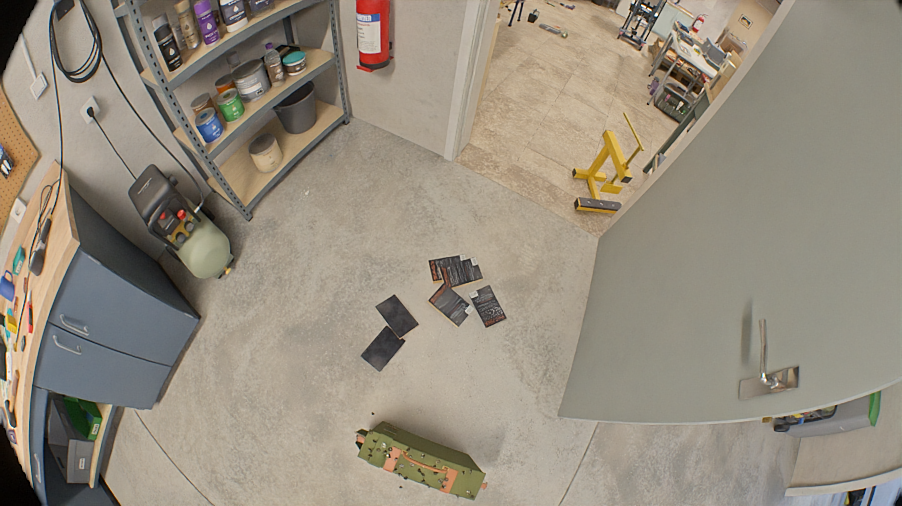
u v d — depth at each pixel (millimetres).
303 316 1234
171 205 895
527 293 1451
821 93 291
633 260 1147
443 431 1116
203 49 685
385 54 1194
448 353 1271
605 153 1643
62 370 271
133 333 657
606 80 2615
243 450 898
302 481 904
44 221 284
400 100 1537
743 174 602
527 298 1439
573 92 2354
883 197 144
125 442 650
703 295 655
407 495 963
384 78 1447
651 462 1118
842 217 254
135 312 658
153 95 750
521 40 2715
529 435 1149
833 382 193
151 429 768
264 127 1571
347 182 1584
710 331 577
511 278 1474
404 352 1244
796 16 304
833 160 279
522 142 1923
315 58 1302
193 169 1223
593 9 4061
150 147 879
